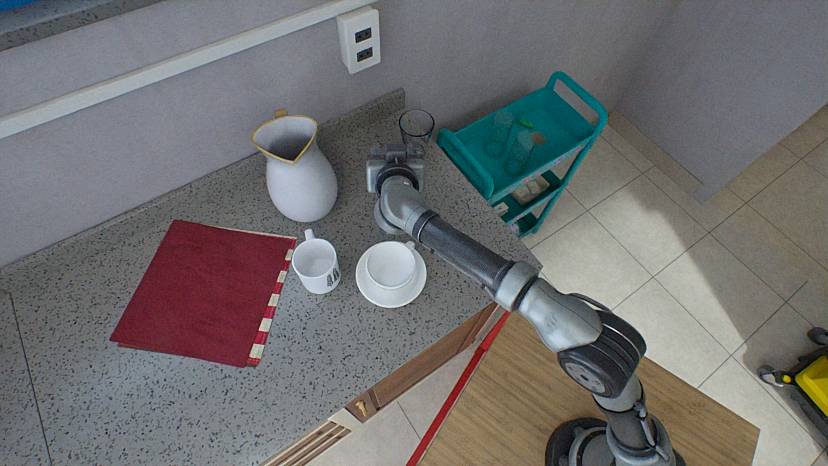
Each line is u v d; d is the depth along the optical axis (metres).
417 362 1.043
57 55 0.579
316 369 0.771
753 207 2.018
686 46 1.719
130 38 0.615
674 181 2.064
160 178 0.837
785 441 1.518
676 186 2.058
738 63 1.591
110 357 0.765
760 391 1.600
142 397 0.735
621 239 1.898
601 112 1.205
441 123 1.299
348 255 0.886
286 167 0.741
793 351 1.682
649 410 0.872
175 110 0.744
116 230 0.848
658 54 1.833
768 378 1.582
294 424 0.725
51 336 0.778
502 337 0.932
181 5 0.622
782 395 1.596
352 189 0.967
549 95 1.349
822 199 2.060
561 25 1.274
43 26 0.525
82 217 0.800
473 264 0.509
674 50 1.767
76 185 0.743
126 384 0.744
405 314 0.829
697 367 1.633
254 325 0.802
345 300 0.837
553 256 1.840
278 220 0.919
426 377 1.489
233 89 0.780
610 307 1.737
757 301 1.780
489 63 1.204
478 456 0.817
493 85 1.308
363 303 0.836
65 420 0.712
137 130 0.731
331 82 0.908
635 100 2.038
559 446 0.791
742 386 1.606
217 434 0.712
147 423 0.716
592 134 1.252
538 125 1.356
